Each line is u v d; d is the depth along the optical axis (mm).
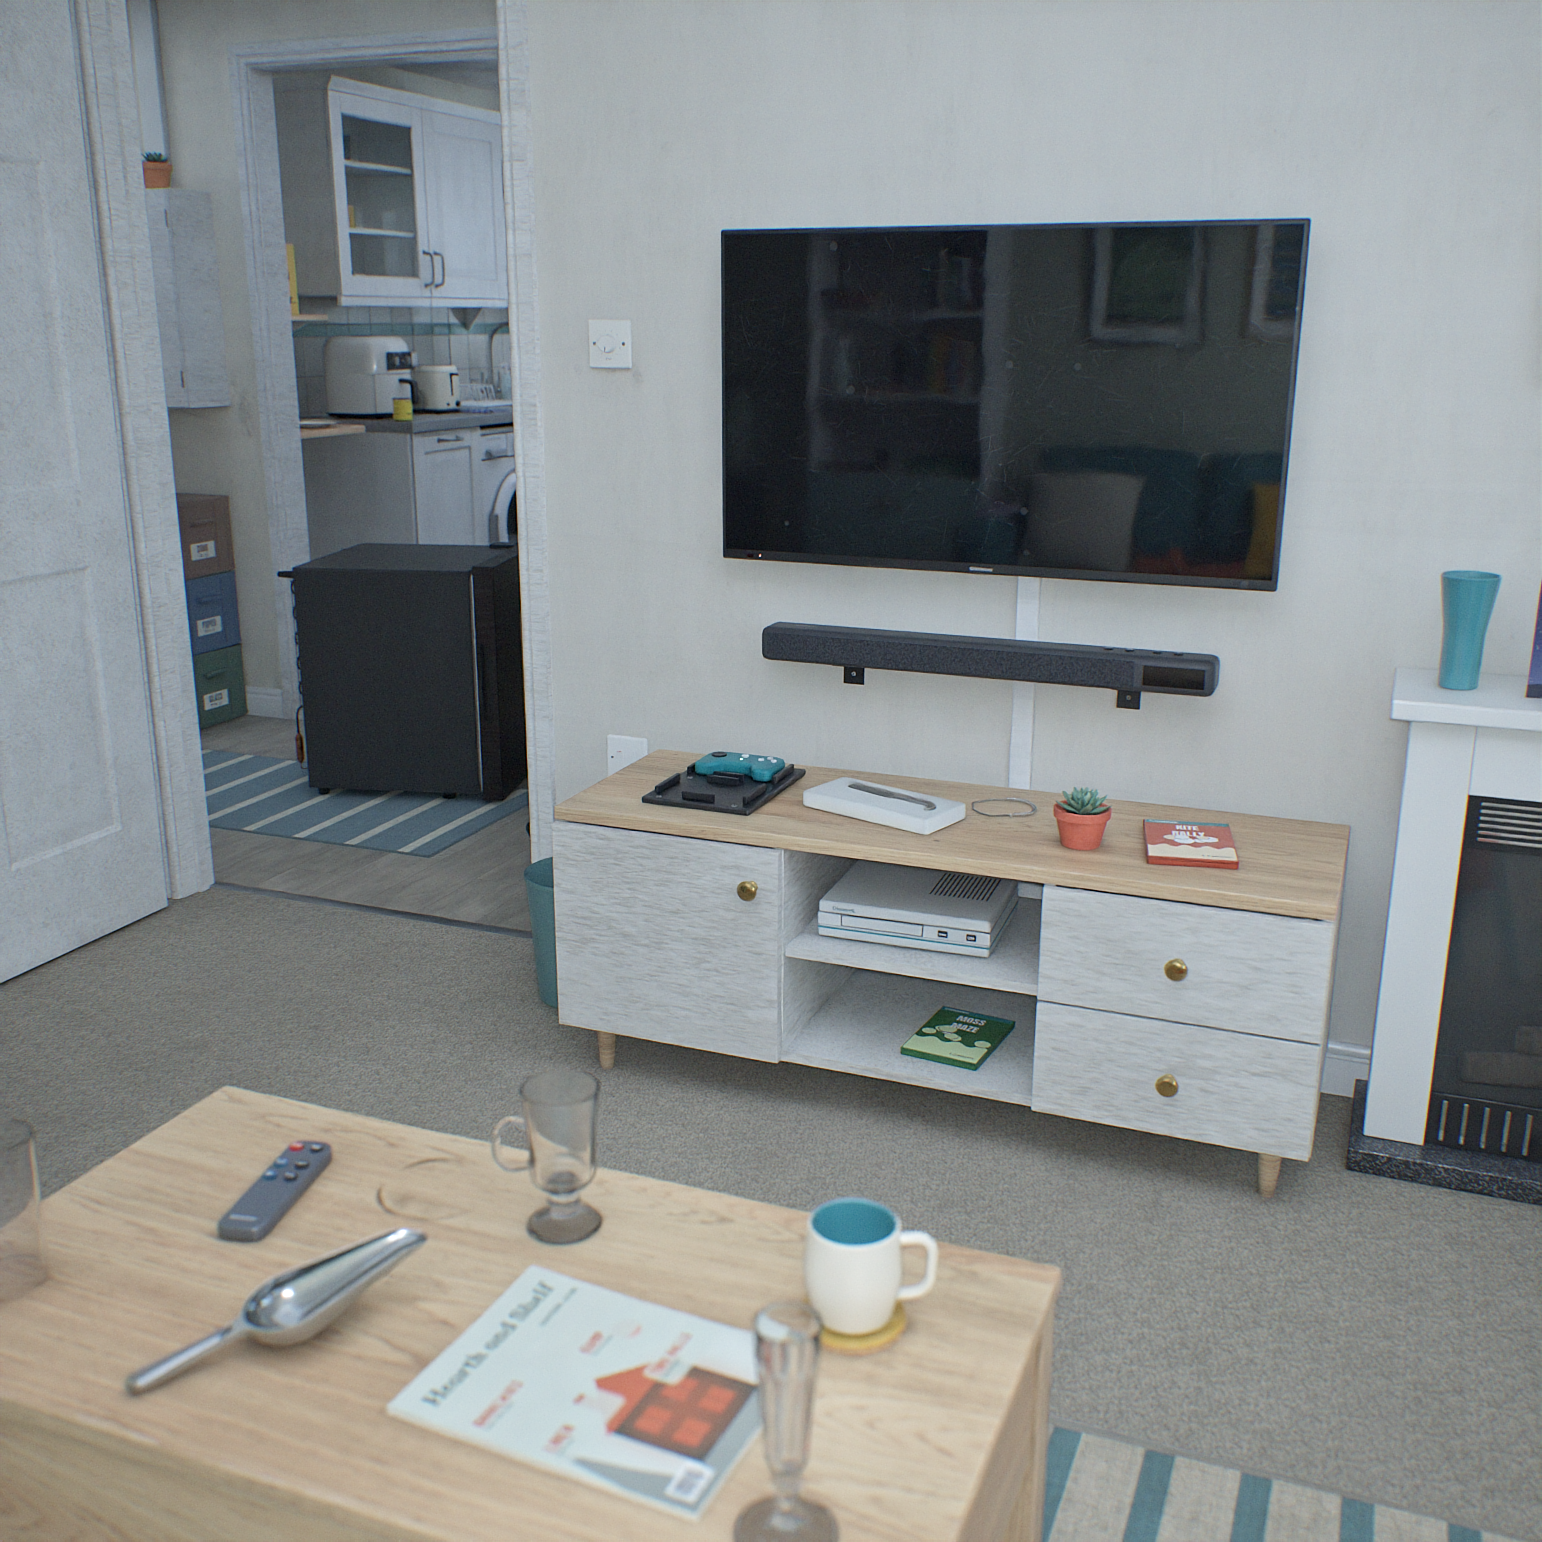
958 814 2613
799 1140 2612
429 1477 1212
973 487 2677
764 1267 1479
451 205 6607
